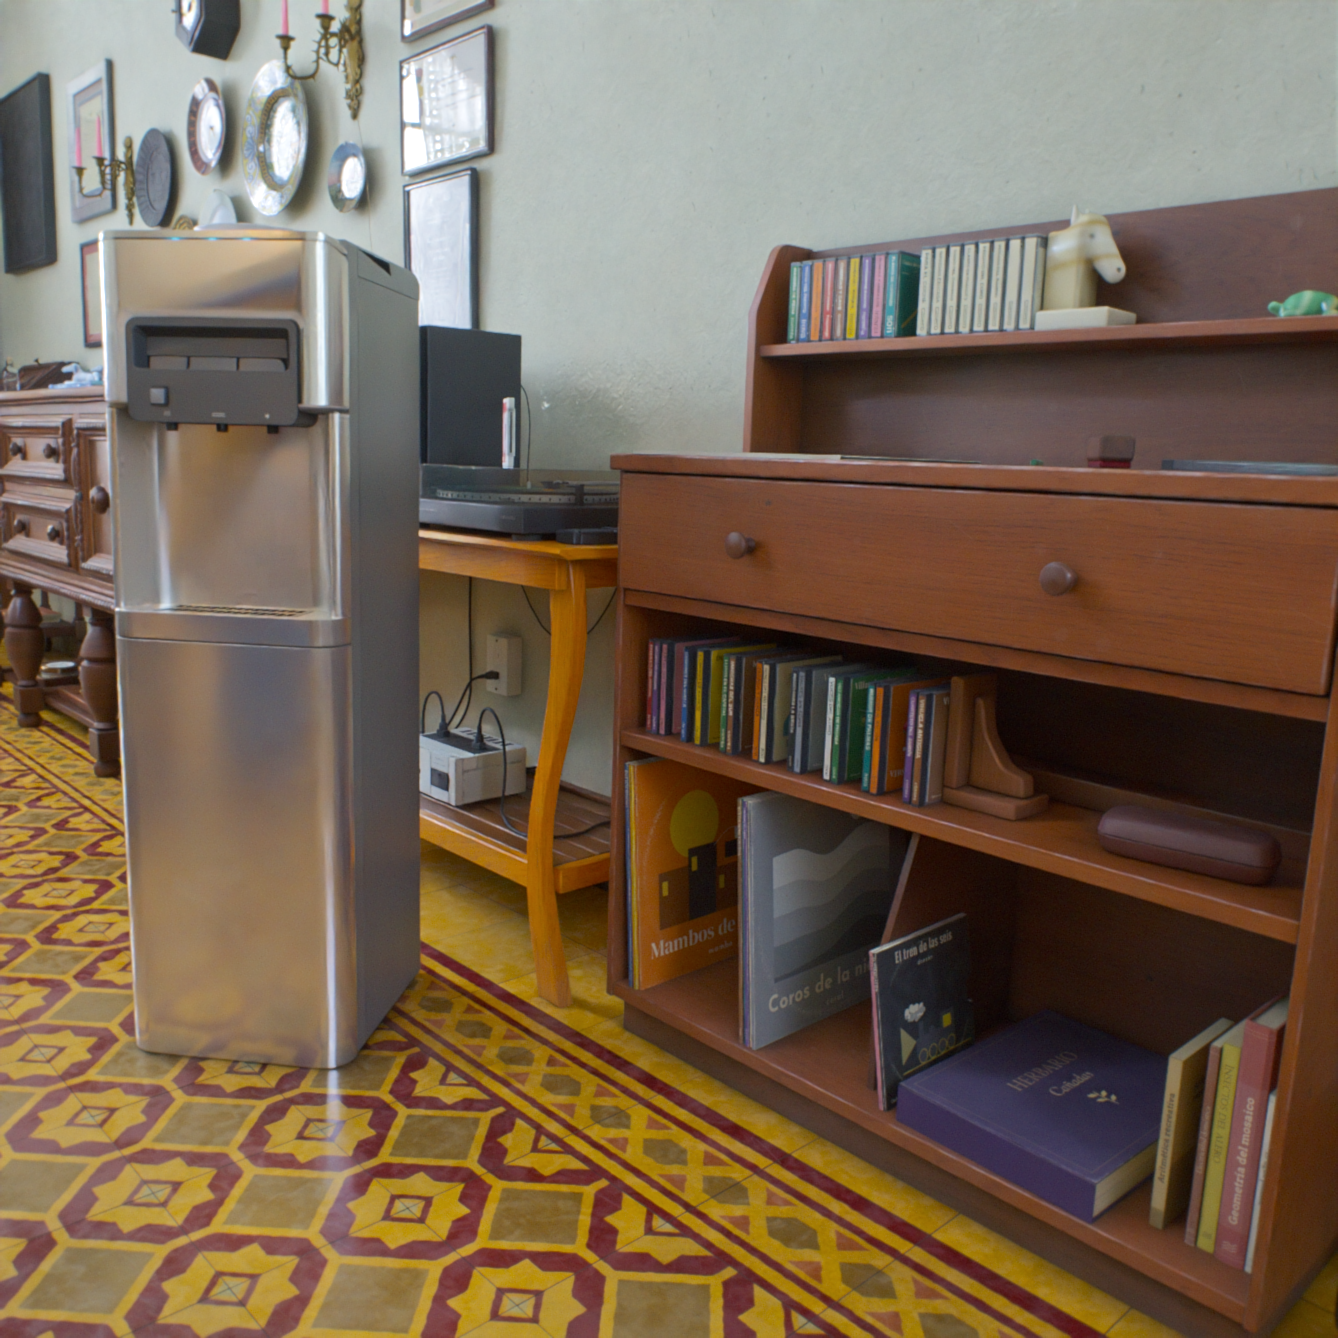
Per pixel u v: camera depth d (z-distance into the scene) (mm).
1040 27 1454
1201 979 1387
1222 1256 1104
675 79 1911
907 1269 1196
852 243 1690
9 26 4349
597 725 2211
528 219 2220
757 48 1782
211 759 1487
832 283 1583
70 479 2741
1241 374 1293
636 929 1631
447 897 2159
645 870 1628
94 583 2711
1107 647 1073
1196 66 1324
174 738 1487
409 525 1682
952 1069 1359
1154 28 1353
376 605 1566
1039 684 1506
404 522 1660
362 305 1460
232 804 1494
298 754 1472
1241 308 1287
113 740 2832
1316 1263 1187
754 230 1820
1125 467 1083
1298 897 1043
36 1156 1331
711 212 1882
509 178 2250
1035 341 1365
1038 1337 1105
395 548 1629
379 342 1525
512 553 1687
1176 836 1100
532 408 2264
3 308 4702
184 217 3306
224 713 1474
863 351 1544
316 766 1473
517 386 2042
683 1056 1597
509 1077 1542
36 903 2058
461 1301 1129
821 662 1485
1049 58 1449
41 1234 1199
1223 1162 1100
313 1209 1258
